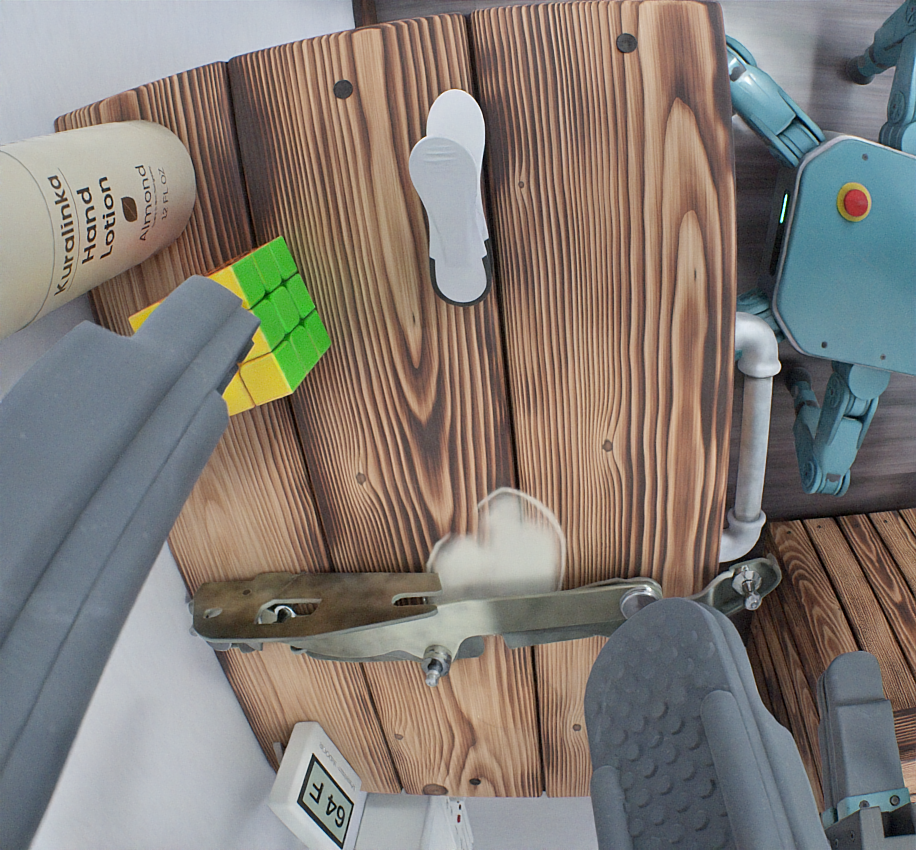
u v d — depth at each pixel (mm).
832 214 694
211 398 60
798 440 951
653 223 272
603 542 347
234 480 354
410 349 310
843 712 254
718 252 274
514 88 253
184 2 389
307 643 380
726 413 307
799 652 967
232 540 373
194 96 263
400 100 260
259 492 356
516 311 296
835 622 921
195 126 270
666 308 288
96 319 318
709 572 350
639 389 307
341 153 272
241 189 284
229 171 279
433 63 251
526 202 274
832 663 275
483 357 308
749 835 66
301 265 297
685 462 321
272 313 263
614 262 282
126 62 333
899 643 852
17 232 167
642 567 352
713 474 323
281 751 451
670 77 243
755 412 381
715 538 339
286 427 335
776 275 753
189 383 59
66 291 209
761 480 403
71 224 194
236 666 425
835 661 275
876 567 1009
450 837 773
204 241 295
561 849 988
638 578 335
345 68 255
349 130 267
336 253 293
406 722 431
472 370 312
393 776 465
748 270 996
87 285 226
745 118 695
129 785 307
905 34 625
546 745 428
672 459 321
